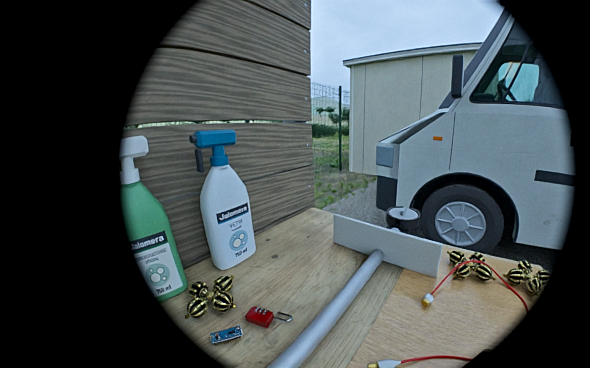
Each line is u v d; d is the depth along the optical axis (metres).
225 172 0.361
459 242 1.651
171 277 0.280
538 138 1.185
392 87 4.077
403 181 1.777
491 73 2.654
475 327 0.249
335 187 3.727
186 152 0.364
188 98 0.351
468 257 0.414
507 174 1.336
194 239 0.393
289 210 0.628
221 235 0.353
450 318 0.271
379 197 2.001
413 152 1.680
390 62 3.988
